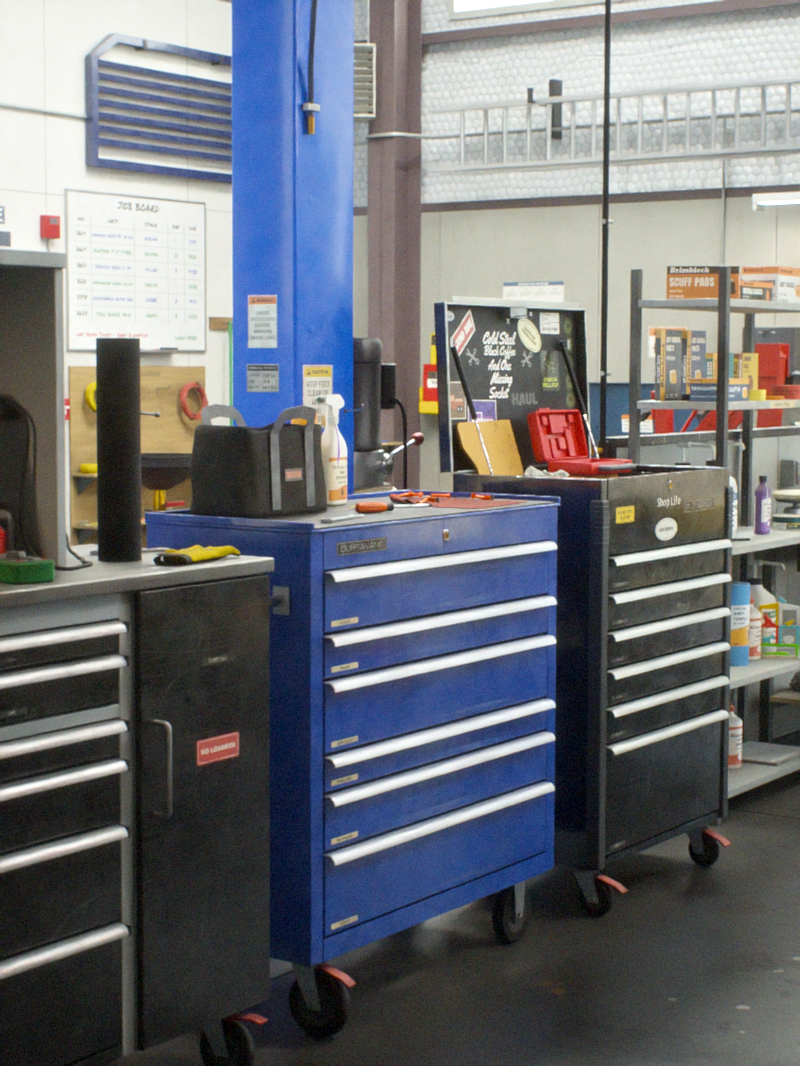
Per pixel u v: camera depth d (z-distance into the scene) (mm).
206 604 3927
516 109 12215
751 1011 4588
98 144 11465
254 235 5283
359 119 12334
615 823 5371
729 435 7182
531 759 5027
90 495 11634
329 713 4309
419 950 5056
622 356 11809
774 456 7518
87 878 3710
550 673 5087
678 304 6390
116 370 3953
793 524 7058
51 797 3620
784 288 6892
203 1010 3983
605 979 4823
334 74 5309
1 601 3466
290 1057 4274
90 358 11601
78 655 3660
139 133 11778
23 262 3714
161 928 3865
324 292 5322
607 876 5793
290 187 5204
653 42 11653
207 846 3967
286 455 4521
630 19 11627
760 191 11233
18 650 3533
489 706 4848
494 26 12159
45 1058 3642
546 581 5043
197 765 3929
